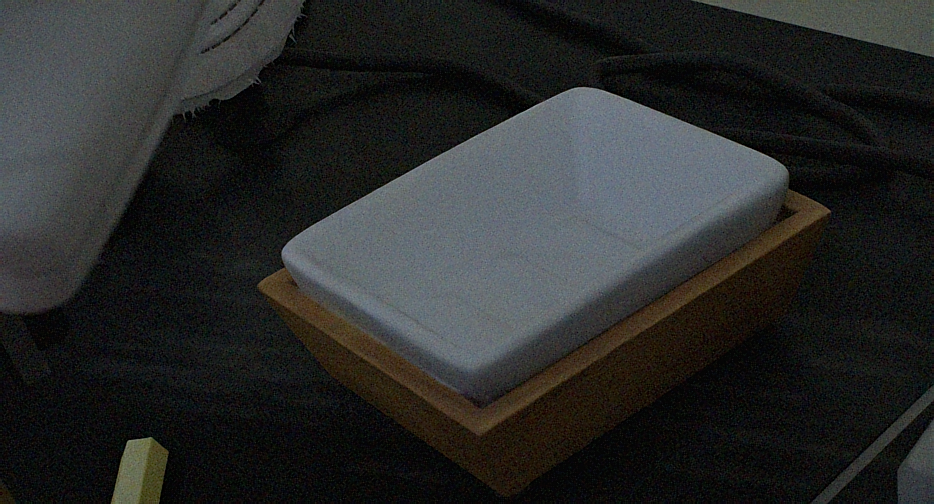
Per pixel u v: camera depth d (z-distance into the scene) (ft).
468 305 1.579
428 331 1.415
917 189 1.775
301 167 2.012
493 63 2.155
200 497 1.543
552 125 1.691
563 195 1.692
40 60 0.453
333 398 1.634
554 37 2.189
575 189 1.699
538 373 1.419
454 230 1.635
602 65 2.052
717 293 1.492
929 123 1.878
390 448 1.559
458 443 1.436
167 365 1.721
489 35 2.222
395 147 2.017
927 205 1.748
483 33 2.229
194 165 2.056
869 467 1.441
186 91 1.692
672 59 2.013
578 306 1.415
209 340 1.746
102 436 1.641
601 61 2.054
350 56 2.153
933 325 1.585
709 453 1.487
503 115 2.040
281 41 1.765
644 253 1.452
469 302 1.593
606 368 1.438
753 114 1.952
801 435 1.488
